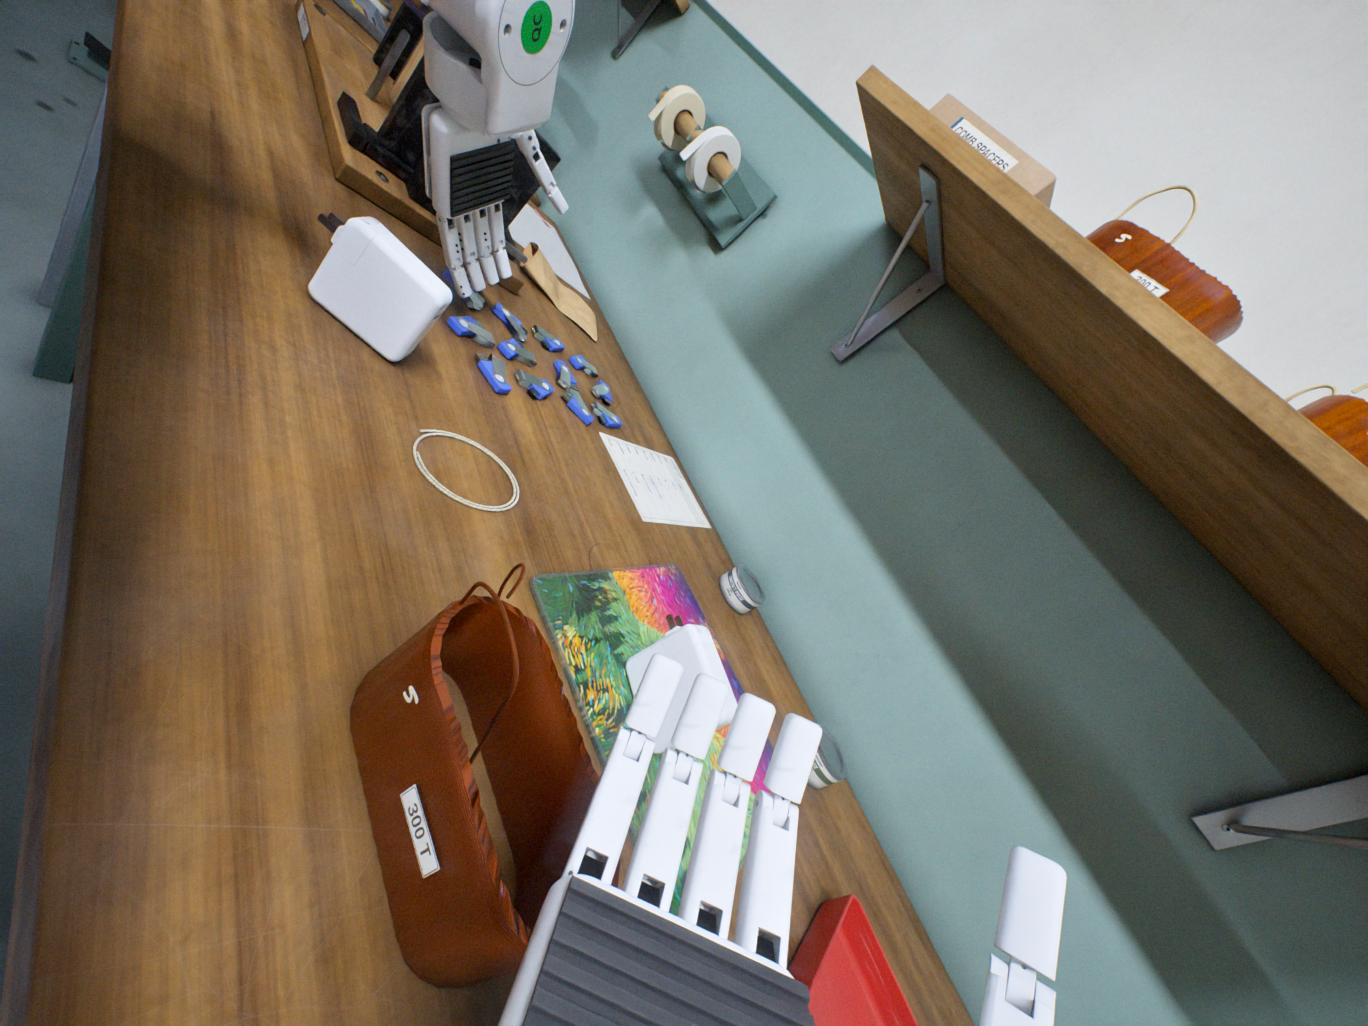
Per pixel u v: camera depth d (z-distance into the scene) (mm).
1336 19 501
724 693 185
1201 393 354
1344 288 473
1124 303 374
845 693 670
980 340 638
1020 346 581
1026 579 578
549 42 345
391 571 298
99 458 217
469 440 427
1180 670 499
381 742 217
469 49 388
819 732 184
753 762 179
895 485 671
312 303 374
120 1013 145
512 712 264
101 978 146
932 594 629
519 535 410
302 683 229
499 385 505
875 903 524
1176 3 573
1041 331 510
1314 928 433
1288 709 458
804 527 732
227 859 179
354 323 383
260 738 206
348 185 508
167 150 348
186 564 220
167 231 310
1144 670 514
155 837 169
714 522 816
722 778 179
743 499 793
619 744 176
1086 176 599
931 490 646
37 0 1407
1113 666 527
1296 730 453
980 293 585
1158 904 486
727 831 166
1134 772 507
